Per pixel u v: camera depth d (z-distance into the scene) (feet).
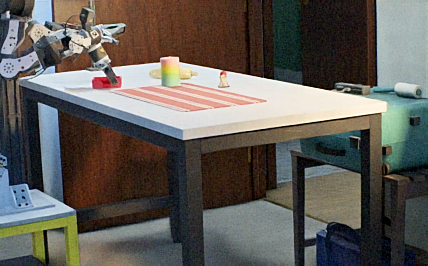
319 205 16.271
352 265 11.826
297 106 9.962
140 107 10.253
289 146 21.042
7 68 9.845
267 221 15.459
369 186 10.165
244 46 16.053
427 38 12.245
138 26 15.065
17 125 10.658
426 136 11.101
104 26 10.330
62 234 15.136
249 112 9.711
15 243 14.733
